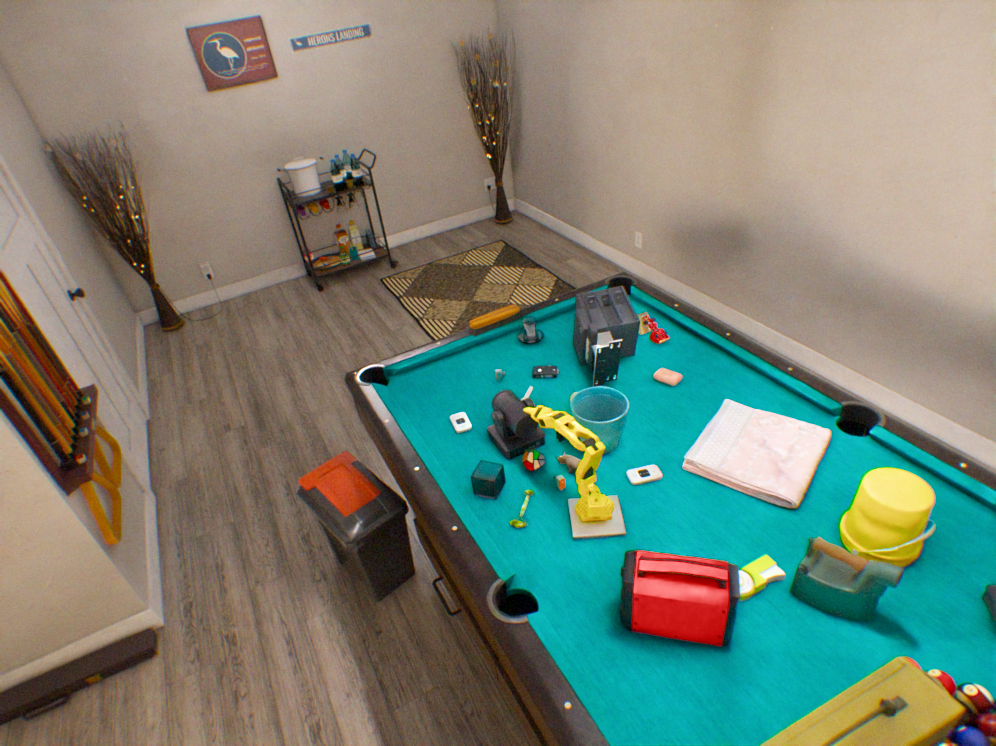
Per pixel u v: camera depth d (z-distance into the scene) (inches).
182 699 88.70
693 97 134.53
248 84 172.48
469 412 88.20
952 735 46.29
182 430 143.00
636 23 141.61
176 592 104.67
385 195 206.44
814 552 57.46
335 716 83.97
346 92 185.16
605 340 85.96
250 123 177.50
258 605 100.46
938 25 89.03
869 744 37.55
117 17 152.70
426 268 197.81
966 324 100.46
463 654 89.14
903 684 40.17
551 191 203.75
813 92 109.39
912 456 69.17
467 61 188.68
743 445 73.49
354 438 132.77
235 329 181.02
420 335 164.66
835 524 64.81
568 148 185.49
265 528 114.36
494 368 96.41
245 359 166.03
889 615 56.04
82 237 157.38
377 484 92.57
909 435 71.72
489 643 66.80
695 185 143.82
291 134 183.94
